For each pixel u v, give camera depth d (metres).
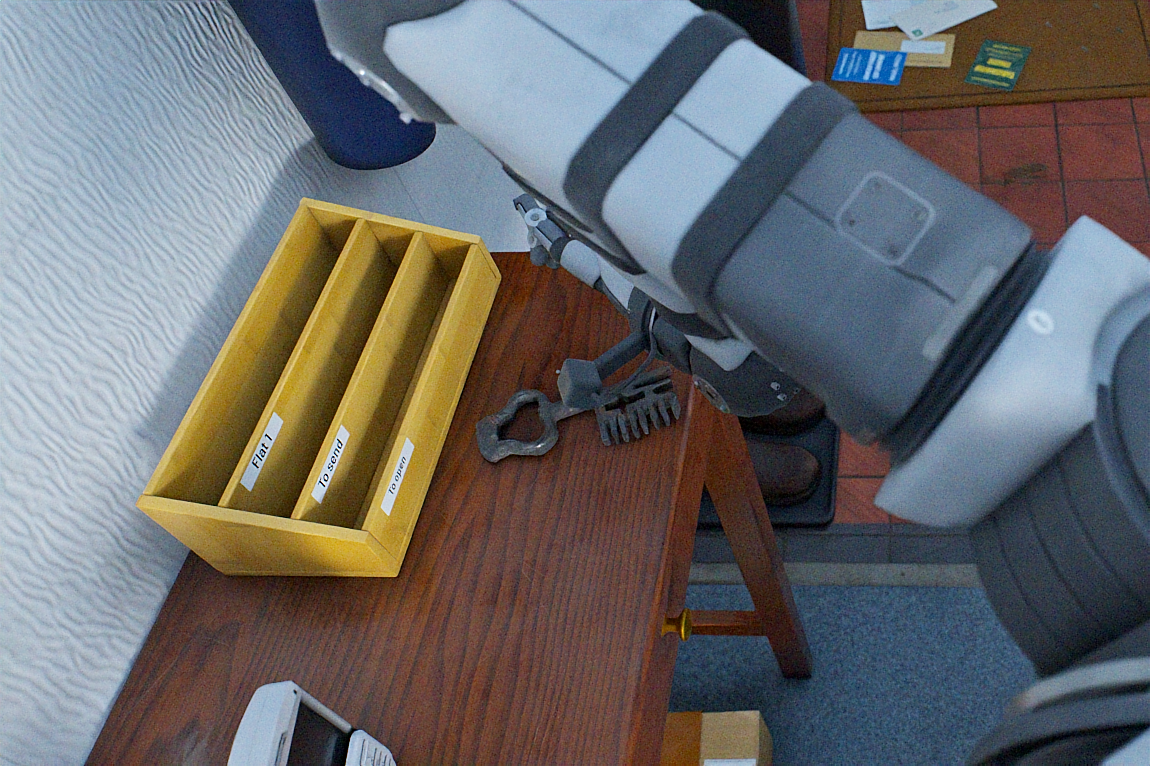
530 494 0.705
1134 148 2.027
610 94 0.316
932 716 1.369
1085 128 2.075
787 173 0.304
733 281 0.298
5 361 0.573
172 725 0.623
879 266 0.296
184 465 0.643
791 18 1.984
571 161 0.309
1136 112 2.093
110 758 0.613
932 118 2.134
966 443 0.287
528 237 0.722
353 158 0.831
